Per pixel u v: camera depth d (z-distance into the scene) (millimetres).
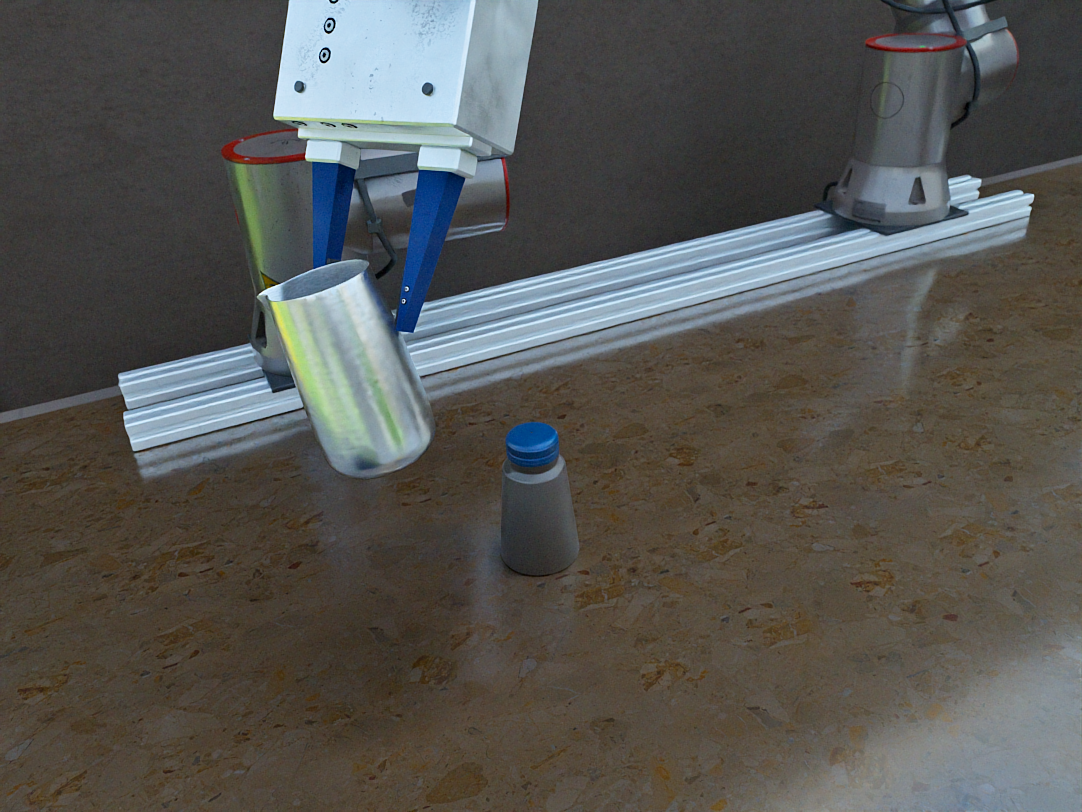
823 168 1893
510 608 643
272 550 715
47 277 1313
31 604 676
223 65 1294
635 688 575
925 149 1124
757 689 569
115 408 928
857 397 868
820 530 699
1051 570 648
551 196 1629
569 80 1545
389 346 453
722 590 647
